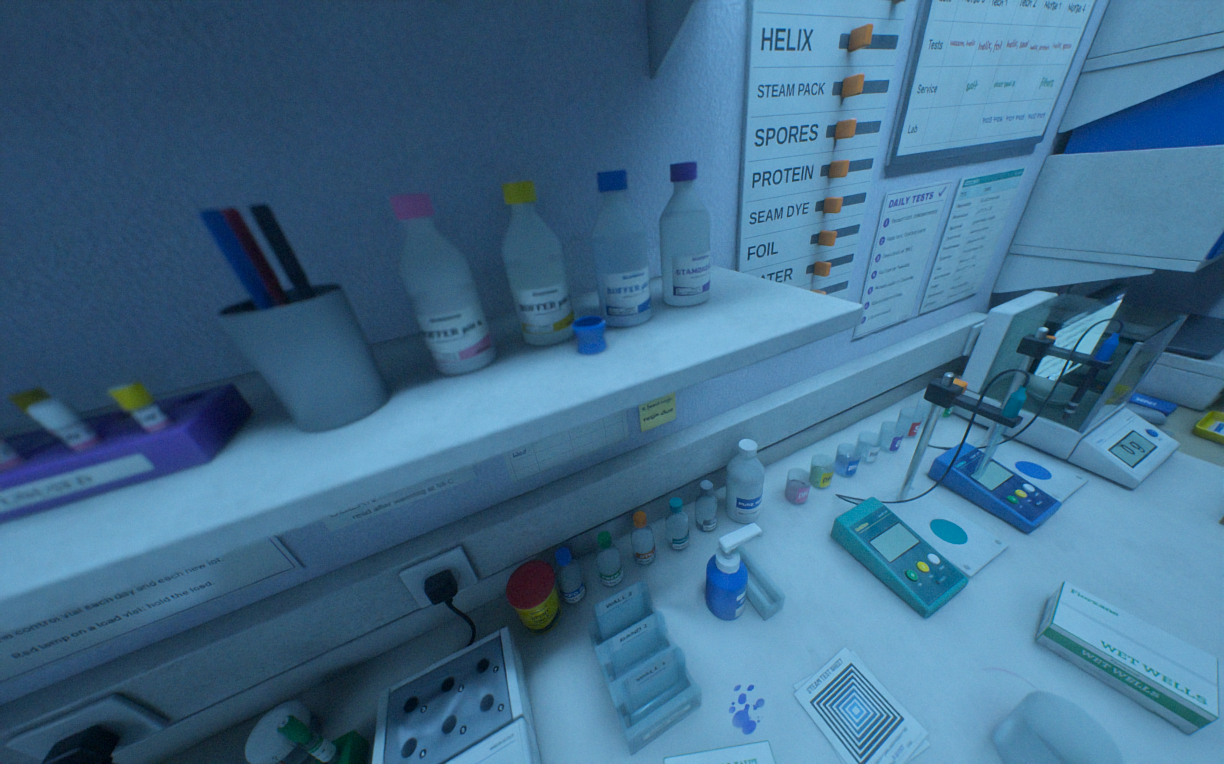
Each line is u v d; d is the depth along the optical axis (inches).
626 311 14.47
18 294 11.62
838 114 21.66
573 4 14.62
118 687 16.15
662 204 19.71
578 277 19.36
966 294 37.95
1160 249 29.89
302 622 18.73
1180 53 26.75
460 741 16.78
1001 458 31.68
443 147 14.70
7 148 10.47
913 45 22.22
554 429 10.41
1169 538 24.69
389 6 12.52
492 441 9.71
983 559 24.42
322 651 19.97
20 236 11.18
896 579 22.90
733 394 28.71
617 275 13.77
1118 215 31.27
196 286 13.28
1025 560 24.39
